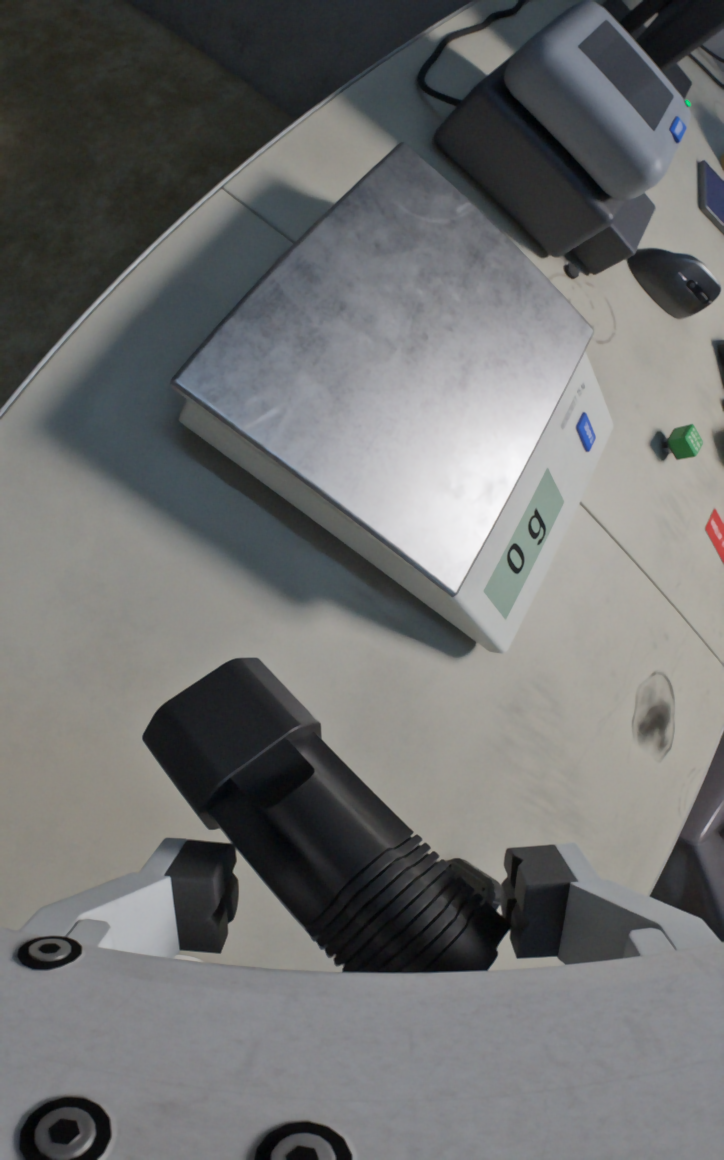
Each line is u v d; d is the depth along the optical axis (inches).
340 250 11.78
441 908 3.41
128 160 44.08
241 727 4.45
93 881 12.30
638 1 23.67
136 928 3.31
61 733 12.13
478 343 13.35
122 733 12.75
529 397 14.02
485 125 14.65
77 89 41.35
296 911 3.79
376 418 12.15
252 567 14.13
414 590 14.87
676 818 21.83
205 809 4.24
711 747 22.84
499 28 18.25
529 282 14.15
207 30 43.46
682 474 21.64
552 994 2.07
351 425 11.90
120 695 12.75
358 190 11.97
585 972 2.22
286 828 3.80
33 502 11.90
